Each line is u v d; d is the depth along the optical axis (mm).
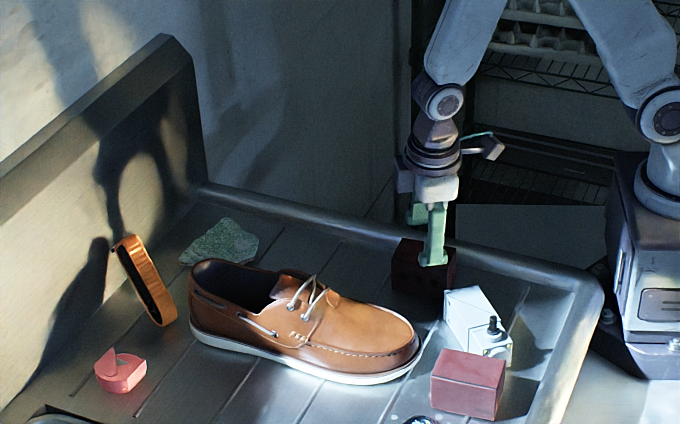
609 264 1483
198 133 1555
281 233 1525
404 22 2437
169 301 1351
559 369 1255
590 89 2711
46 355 1320
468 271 1441
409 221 1388
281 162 1972
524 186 2961
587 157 2703
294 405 1254
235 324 1302
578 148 2738
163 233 1523
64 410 1262
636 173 1331
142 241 1474
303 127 2032
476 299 1327
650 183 1309
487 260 1435
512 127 2870
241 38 1722
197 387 1284
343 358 1264
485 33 1163
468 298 1329
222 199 1577
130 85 1396
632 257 1292
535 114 2818
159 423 1239
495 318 1254
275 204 1549
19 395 1280
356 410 1244
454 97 1194
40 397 1280
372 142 2412
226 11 1657
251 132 1830
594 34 1166
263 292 1346
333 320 1272
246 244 1455
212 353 1330
